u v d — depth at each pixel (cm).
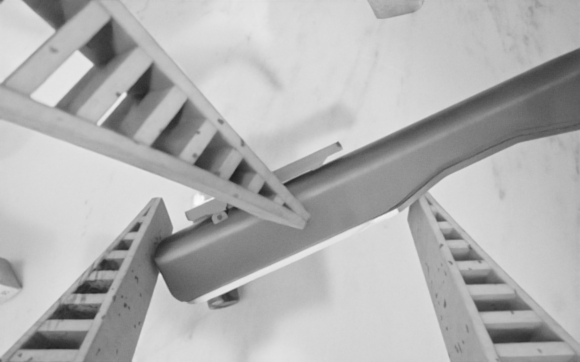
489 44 42.4
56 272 30.0
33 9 6.1
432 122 11.8
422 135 11.7
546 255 30.4
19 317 28.3
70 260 30.5
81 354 8.3
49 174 34.5
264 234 11.7
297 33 43.4
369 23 44.2
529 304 8.6
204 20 44.7
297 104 38.3
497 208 32.5
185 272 11.8
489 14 45.0
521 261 30.2
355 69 40.6
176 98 5.8
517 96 11.5
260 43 42.6
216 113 6.4
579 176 34.0
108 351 9.2
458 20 44.4
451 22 44.3
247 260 11.8
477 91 39.0
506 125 11.5
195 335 27.7
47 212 32.6
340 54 41.7
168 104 5.8
